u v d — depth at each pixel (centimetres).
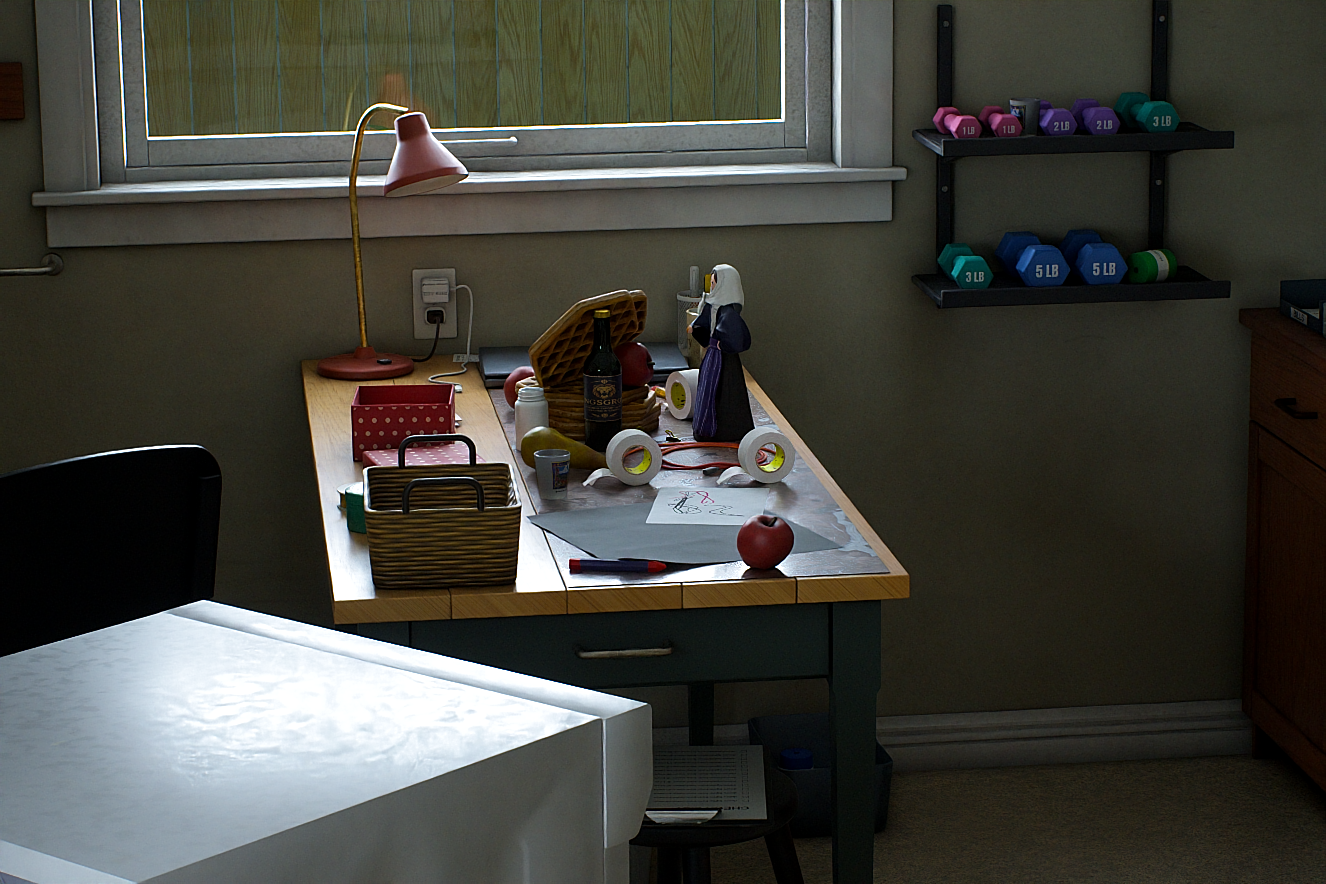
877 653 419.3
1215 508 578.6
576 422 487.9
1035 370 569.3
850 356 564.6
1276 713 563.8
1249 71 563.0
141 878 274.8
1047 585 577.7
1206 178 566.0
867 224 560.2
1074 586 578.3
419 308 553.1
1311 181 568.4
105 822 288.6
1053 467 573.3
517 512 409.4
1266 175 567.2
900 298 563.6
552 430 469.2
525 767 309.1
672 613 415.7
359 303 540.2
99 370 549.1
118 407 550.8
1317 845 540.7
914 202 560.4
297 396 554.1
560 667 415.3
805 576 414.1
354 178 536.7
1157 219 564.3
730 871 532.2
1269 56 562.9
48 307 545.9
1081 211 564.4
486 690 325.5
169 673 332.3
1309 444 540.6
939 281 553.7
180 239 544.8
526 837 310.5
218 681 329.4
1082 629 580.2
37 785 298.6
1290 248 570.4
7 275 536.9
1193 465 576.4
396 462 465.5
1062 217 564.2
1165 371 572.2
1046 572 577.1
